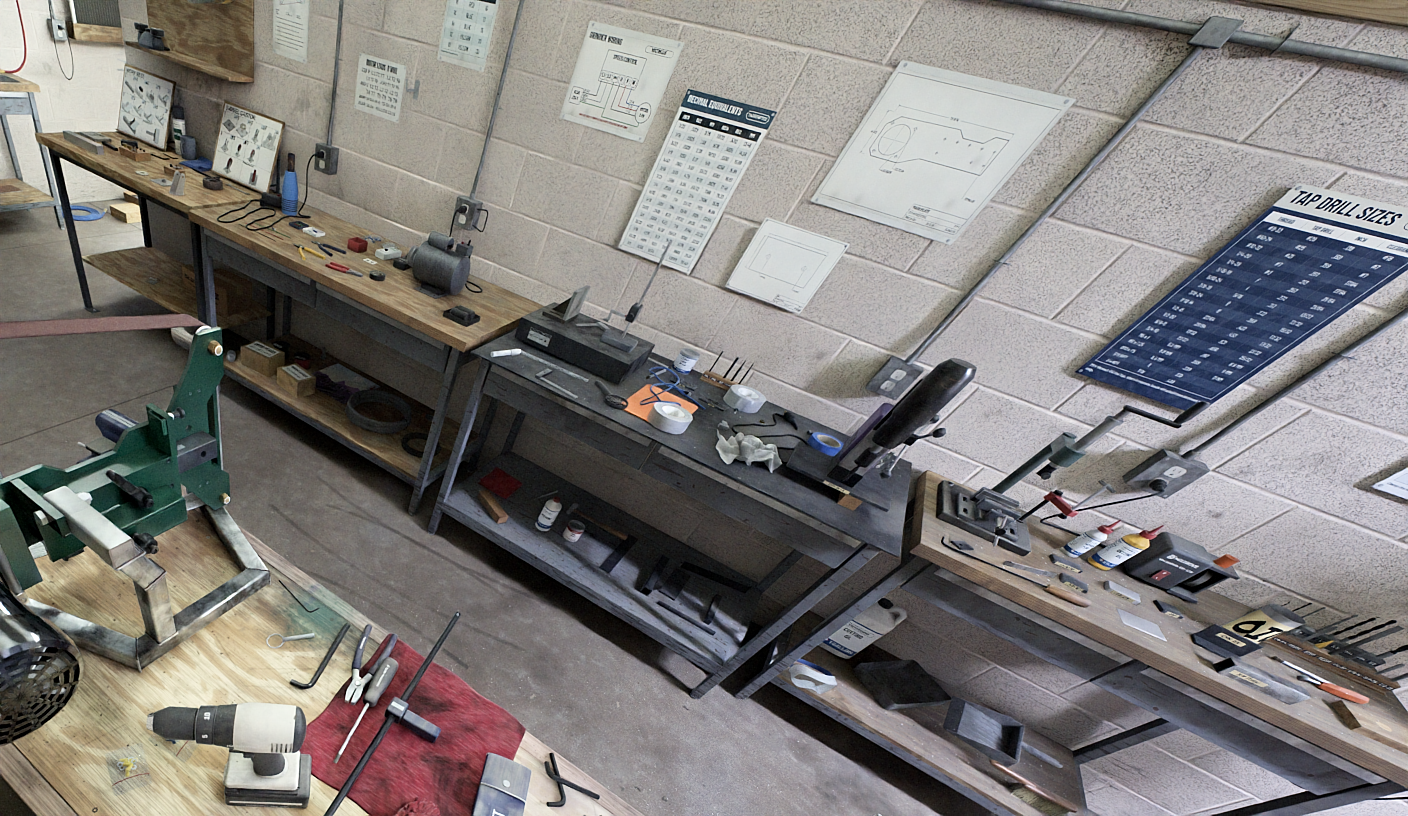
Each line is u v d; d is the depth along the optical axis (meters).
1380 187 1.237
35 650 0.657
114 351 3.378
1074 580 1.601
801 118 1.703
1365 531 1.489
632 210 2.083
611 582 2.344
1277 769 1.448
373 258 2.508
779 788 2.063
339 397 2.999
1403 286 1.281
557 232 2.274
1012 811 1.898
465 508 2.524
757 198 1.859
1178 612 1.575
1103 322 1.565
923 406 1.418
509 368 1.968
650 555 2.510
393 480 2.955
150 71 3.061
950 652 2.228
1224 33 1.236
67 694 0.722
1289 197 1.300
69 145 2.930
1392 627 1.545
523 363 2.014
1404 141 1.196
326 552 2.513
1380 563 1.501
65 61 4.346
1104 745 2.023
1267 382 1.457
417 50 2.229
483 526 2.469
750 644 2.001
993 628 1.655
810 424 2.056
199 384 0.940
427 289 2.336
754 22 1.658
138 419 2.957
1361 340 1.339
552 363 2.054
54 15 4.121
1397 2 1.125
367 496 2.829
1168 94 1.328
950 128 1.544
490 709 0.997
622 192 2.072
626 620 2.273
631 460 1.903
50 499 0.763
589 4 1.854
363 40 2.329
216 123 2.983
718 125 1.813
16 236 4.275
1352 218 1.268
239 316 3.278
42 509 0.753
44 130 4.490
